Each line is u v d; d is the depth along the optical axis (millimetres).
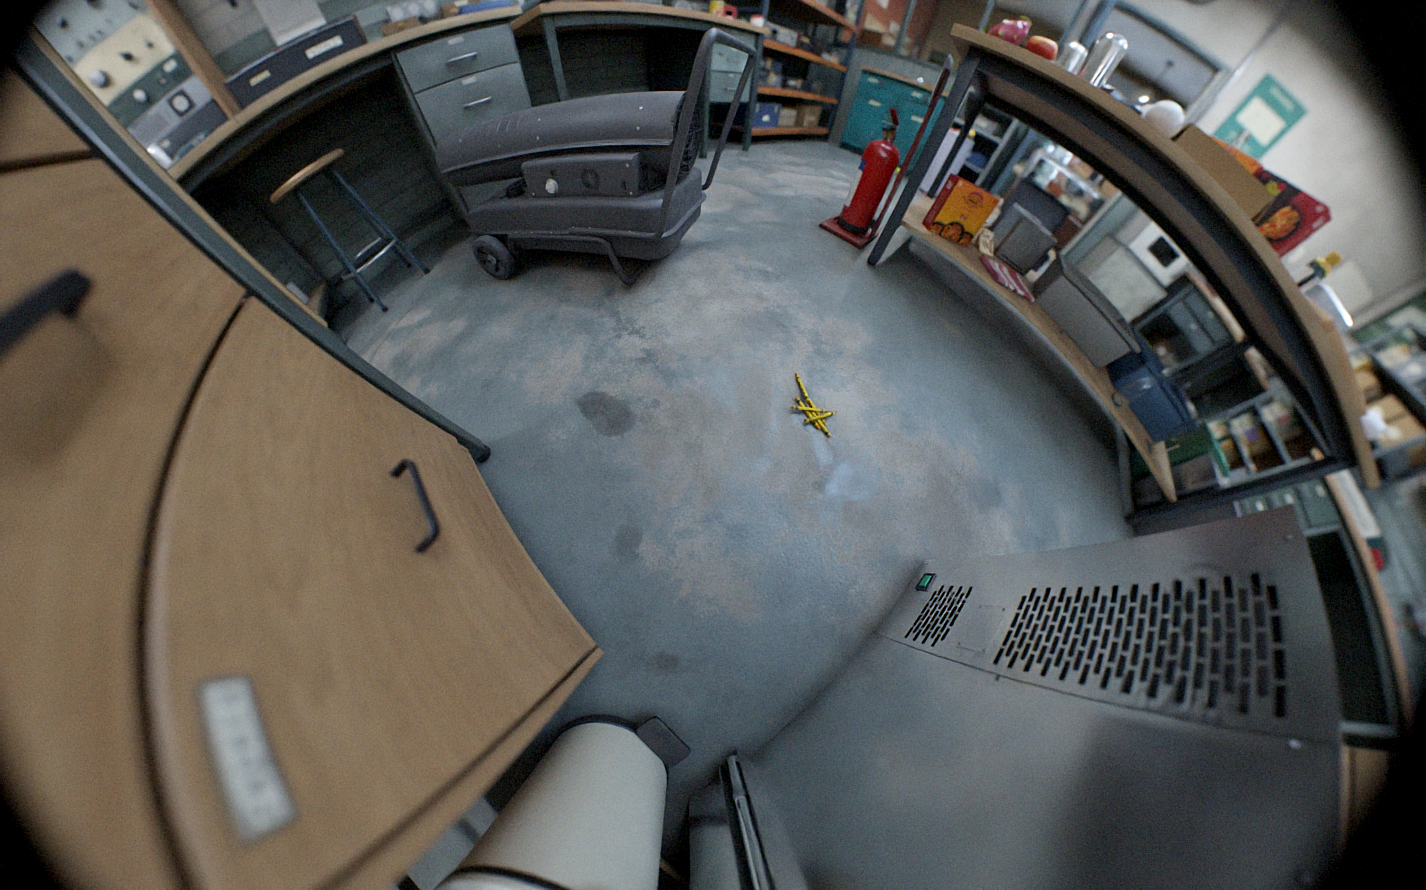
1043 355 775
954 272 963
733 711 360
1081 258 1123
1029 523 478
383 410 245
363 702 60
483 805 233
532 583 313
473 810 223
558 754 244
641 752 285
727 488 530
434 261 933
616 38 814
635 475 538
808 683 377
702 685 381
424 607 143
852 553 476
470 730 97
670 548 482
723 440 572
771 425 588
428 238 1059
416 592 146
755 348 678
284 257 506
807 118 1757
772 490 529
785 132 1688
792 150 1684
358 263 807
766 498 523
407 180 772
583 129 441
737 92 455
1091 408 667
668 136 431
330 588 84
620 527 496
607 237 614
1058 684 100
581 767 219
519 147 487
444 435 375
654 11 532
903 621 372
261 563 52
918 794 118
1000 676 160
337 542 106
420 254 987
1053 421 622
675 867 207
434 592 162
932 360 694
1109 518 454
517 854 85
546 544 476
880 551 475
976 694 167
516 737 127
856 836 114
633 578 458
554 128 445
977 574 309
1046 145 1206
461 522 270
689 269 816
